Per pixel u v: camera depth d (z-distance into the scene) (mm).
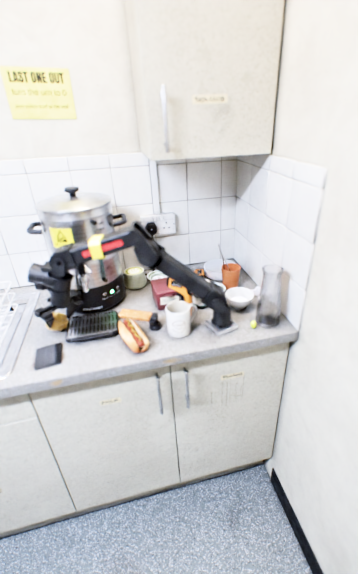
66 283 939
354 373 797
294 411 1157
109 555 1266
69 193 1037
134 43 929
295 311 1031
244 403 1204
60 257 884
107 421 1070
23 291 1324
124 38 1051
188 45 838
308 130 836
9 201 1192
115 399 1030
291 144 924
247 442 1335
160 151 946
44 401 963
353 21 646
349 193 723
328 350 893
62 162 1173
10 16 963
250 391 1179
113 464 1187
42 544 1307
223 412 1199
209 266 1394
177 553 1264
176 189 1324
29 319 1133
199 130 944
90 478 1193
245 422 1264
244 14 837
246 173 1251
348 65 673
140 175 1263
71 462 1124
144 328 1073
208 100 911
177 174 1296
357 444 827
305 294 966
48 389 945
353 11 642
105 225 1046
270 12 849
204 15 817
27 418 978
